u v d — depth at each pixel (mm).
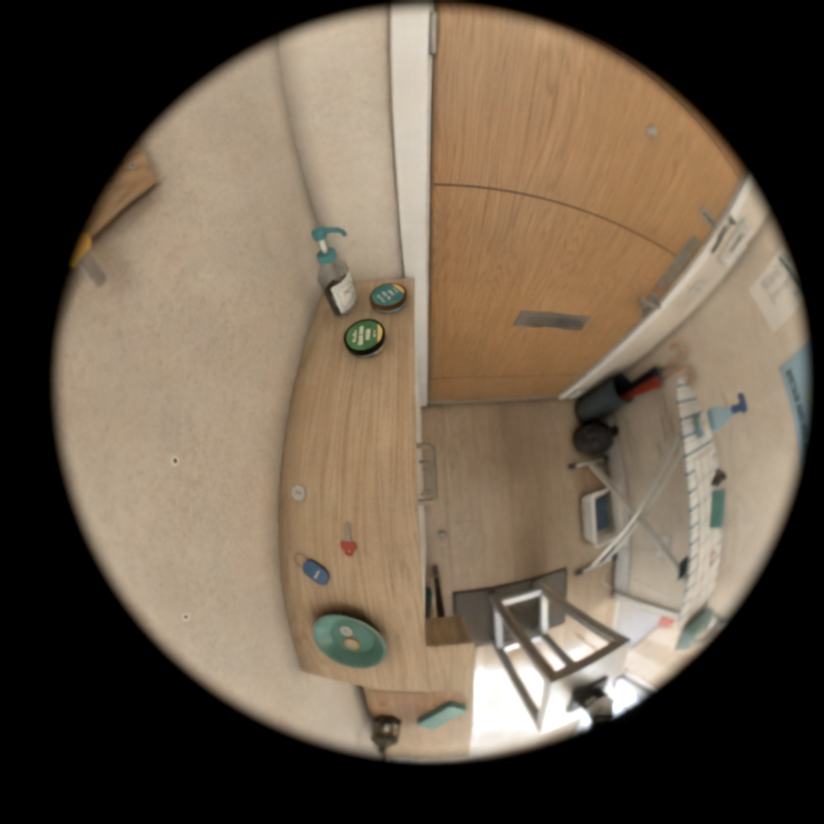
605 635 271
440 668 251
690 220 232
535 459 1272
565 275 534
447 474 1237
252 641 84
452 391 1262
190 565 76
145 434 75
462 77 125
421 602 205
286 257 289
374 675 130
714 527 249
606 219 347
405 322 405
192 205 86
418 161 274
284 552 222
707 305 457
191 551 86
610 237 390
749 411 258
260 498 219
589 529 971
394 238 444
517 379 1158
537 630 688
